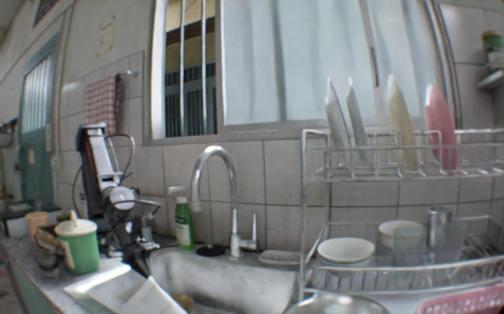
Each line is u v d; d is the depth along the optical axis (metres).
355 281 0.562
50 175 1.495
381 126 0.698
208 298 0.787
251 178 0.844
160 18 1.063
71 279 0.563
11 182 2.122
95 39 1.210
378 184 0.682
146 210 1.052
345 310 0.376
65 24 1.409
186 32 3.575
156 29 1.046
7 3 1.962
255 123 0.868
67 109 1.330
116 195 0.564
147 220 0.558
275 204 0.816
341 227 0.731
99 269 0.659
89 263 0.621
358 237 0.643
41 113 1.566
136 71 1.040
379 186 0.680
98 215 0.760
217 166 0.894
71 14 1.363
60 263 0.647
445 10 0.540
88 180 0.749
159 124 1.089
